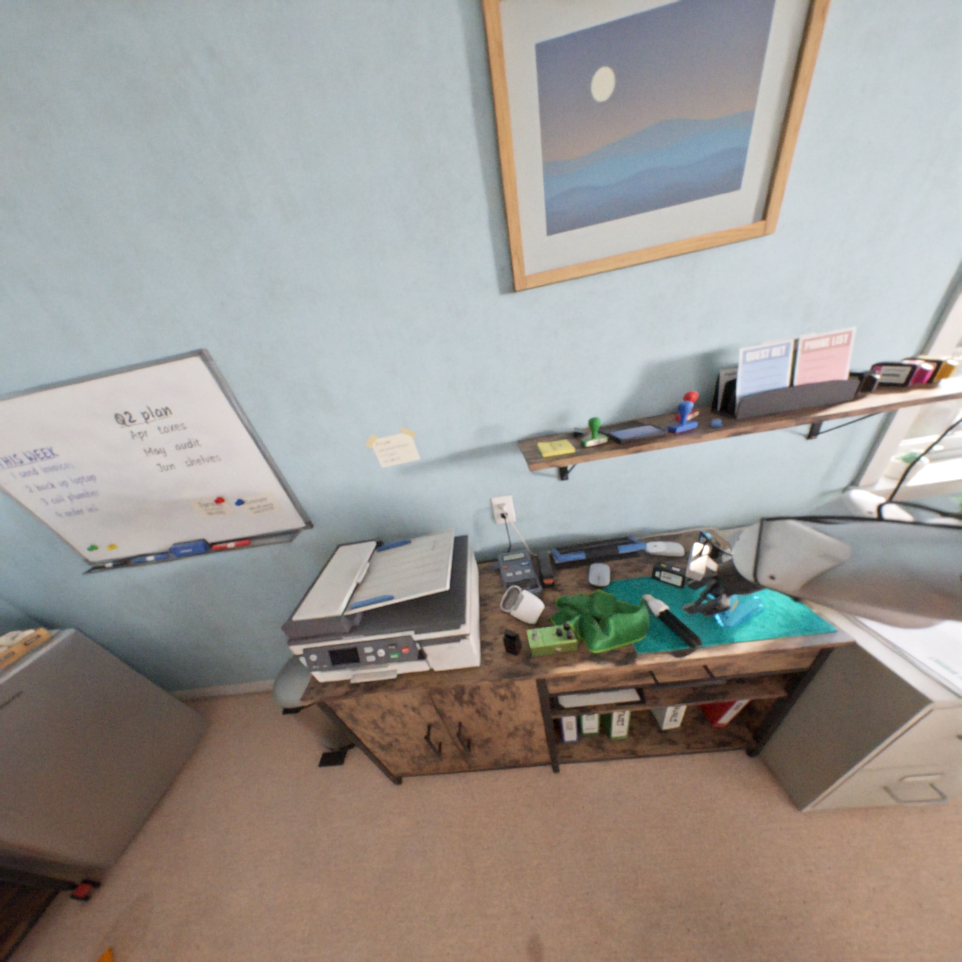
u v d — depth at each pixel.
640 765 1.056
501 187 0.608
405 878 0.927
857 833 0.844
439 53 0.520
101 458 0.895
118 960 0.891
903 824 0.843
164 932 0.922
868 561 0.302
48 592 1.211
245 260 0.666
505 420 0.858
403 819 1.047
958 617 0.260
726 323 0.736
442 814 1.040
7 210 0.620
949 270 0.685
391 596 0.699
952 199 0.622
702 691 0.854
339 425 0.862
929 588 0.265
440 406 0.836
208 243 0.650
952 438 0.991
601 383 0.807
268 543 0.991
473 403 0.832
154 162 0.586
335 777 1.195
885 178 0.605
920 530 0.281
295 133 0.568
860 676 0.661
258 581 1.187
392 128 0.565
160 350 0.758
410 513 1.023
